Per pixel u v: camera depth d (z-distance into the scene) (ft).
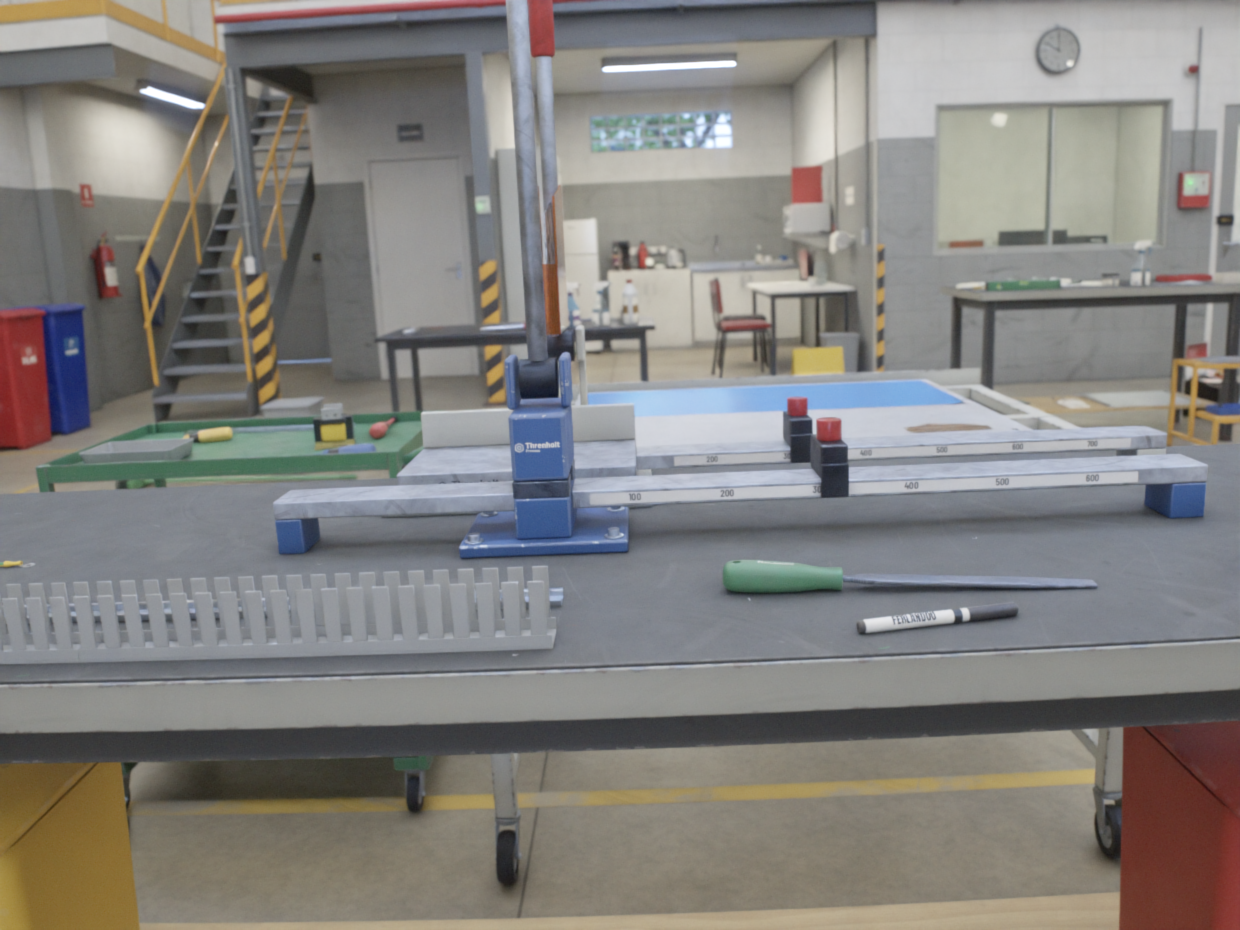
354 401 27.164
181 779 7.582
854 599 2.923
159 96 30.005
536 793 7.216
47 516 4.326
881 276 24.571
